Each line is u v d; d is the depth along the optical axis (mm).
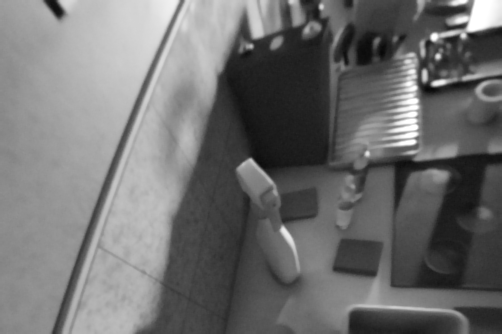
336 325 395
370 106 468
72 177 176
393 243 388
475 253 340
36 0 134
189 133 290
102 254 199
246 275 484
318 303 416
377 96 437
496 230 336
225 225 416
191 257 328
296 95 363
